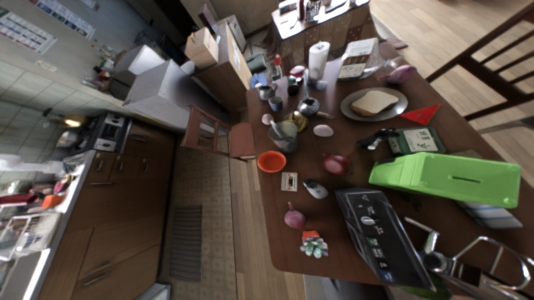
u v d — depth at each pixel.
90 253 0.914
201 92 1.227
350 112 0.497
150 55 1.373
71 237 0.861
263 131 0.626
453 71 0.996
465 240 0.312
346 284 0.414
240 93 1.247
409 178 0.261
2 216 0.907
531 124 0.580
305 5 1.109
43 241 0.773
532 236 0.283
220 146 1.591
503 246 0.254
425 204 0.356
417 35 1.185
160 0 2.343
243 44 2.045
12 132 1.019
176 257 1.298
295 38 1.276
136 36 2.269
